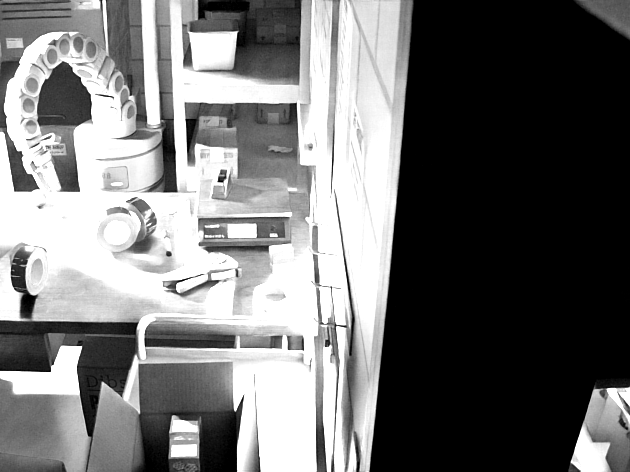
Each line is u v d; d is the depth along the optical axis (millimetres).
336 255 1563
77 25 3548
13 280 2030
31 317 2008
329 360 1334
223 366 1513
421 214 820
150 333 2038
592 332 1006
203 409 1502
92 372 2380
